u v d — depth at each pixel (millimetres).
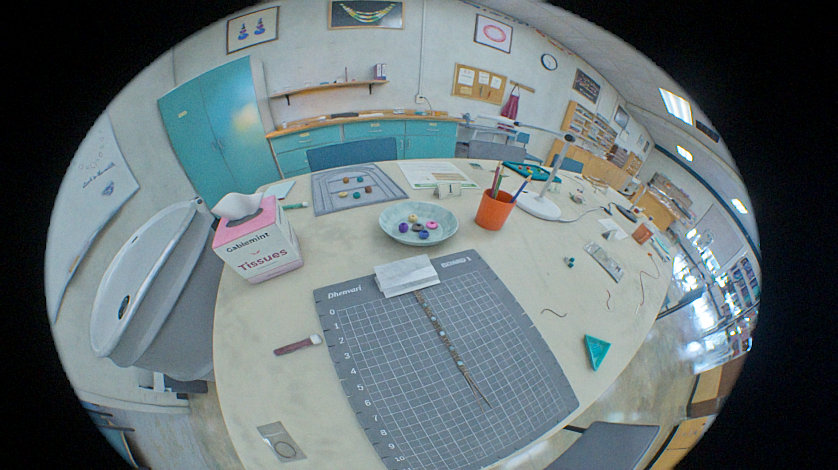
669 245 524
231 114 690
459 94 1343
